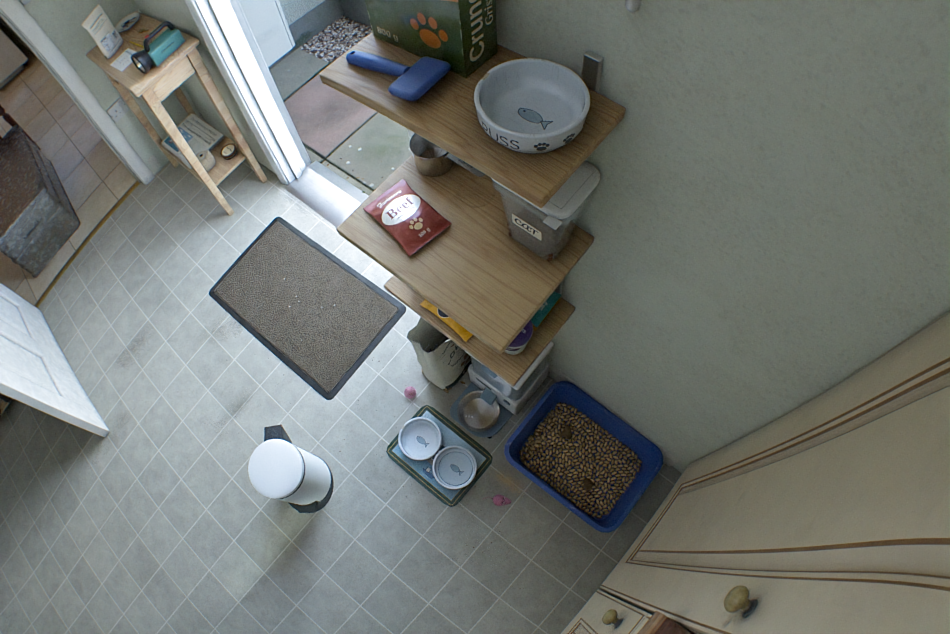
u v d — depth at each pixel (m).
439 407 1.770
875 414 0.547
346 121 2.261
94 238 2.177
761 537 0.646
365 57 0.677
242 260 2.031
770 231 0.636
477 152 0.625
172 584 1.594
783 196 0.574
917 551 0.311
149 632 1.523
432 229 0.951
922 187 0.401
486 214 0.967
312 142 2.233
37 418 1.862
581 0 0.554
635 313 1.074
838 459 0.565
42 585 1.587
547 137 0.574
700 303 0.883
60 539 1.660
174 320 1.969
